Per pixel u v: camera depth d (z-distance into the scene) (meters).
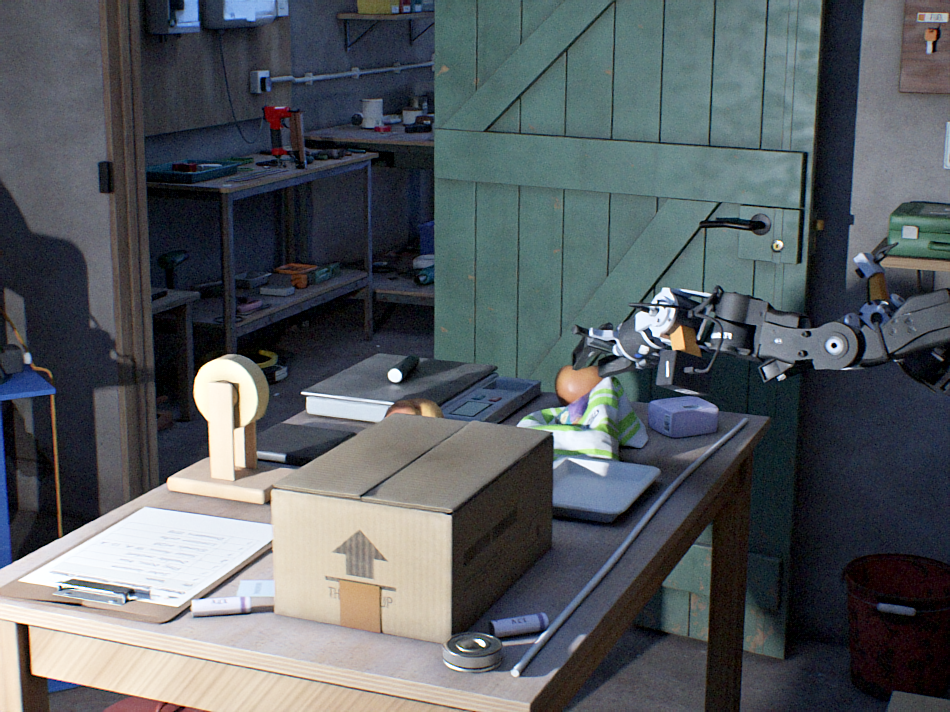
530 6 3.596
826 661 3.643
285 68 6.594
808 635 3.767
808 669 3.600
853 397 3.598
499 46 3.657
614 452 2.245
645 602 2.015
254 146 6.507
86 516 4.524
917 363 2.216
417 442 1.848
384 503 1.650
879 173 3.465
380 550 1.660
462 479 1.717
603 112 3.558
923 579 3.577
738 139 3.410
